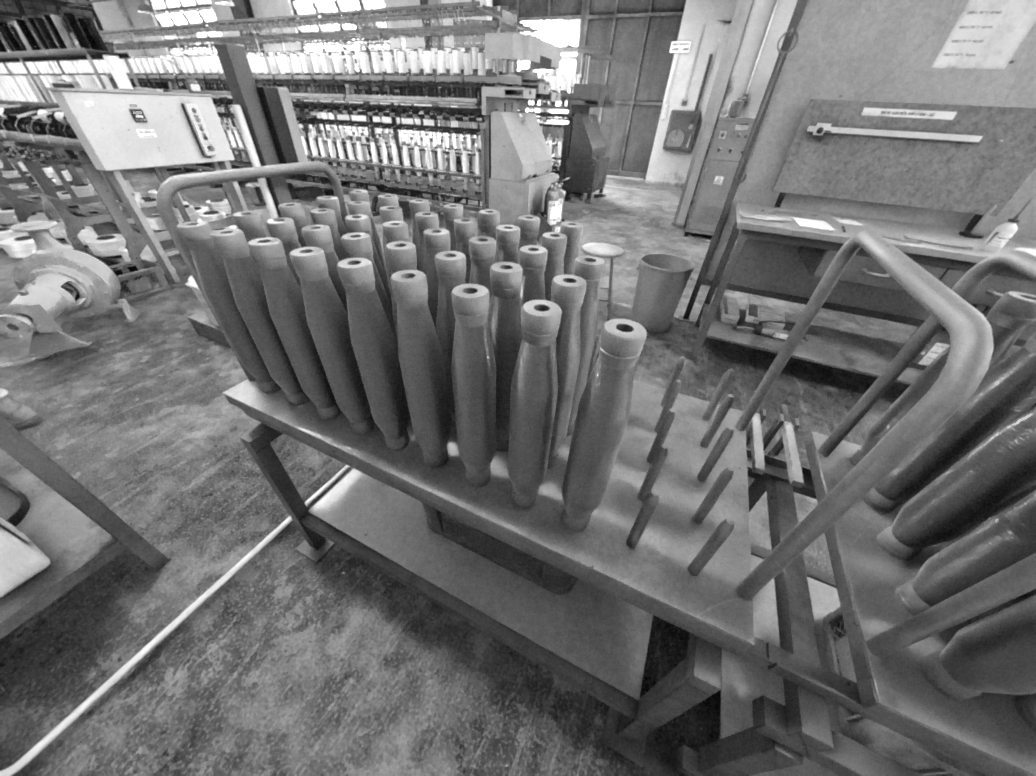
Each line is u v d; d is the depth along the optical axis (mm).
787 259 2247
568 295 475
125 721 862
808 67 1778
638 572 550
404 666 972
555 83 5331
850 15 1635
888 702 434
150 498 1345
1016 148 1596
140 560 1164
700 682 542
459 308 440
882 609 519
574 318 501
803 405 1941
